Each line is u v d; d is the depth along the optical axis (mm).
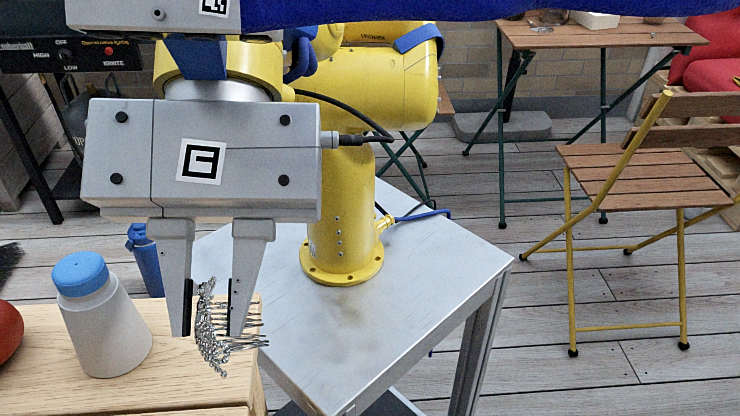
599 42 1486
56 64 1521
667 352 1518
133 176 273
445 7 183
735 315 1629
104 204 282
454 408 1024
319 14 187
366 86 559
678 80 2269
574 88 2509
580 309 1640
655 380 1445
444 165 2261
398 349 646
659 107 1015
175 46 257
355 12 188
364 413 1088
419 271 751
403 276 743
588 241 1889
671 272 1772
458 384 974
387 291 721
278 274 743
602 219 1953
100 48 1503
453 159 2299
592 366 1478
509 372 1459
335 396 595
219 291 717
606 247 1750
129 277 1722
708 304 1663
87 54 1511
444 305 702
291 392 638
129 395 442
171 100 283
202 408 442
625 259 1819
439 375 1449
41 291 1670
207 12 225
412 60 564
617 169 1170
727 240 1903
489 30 2292
